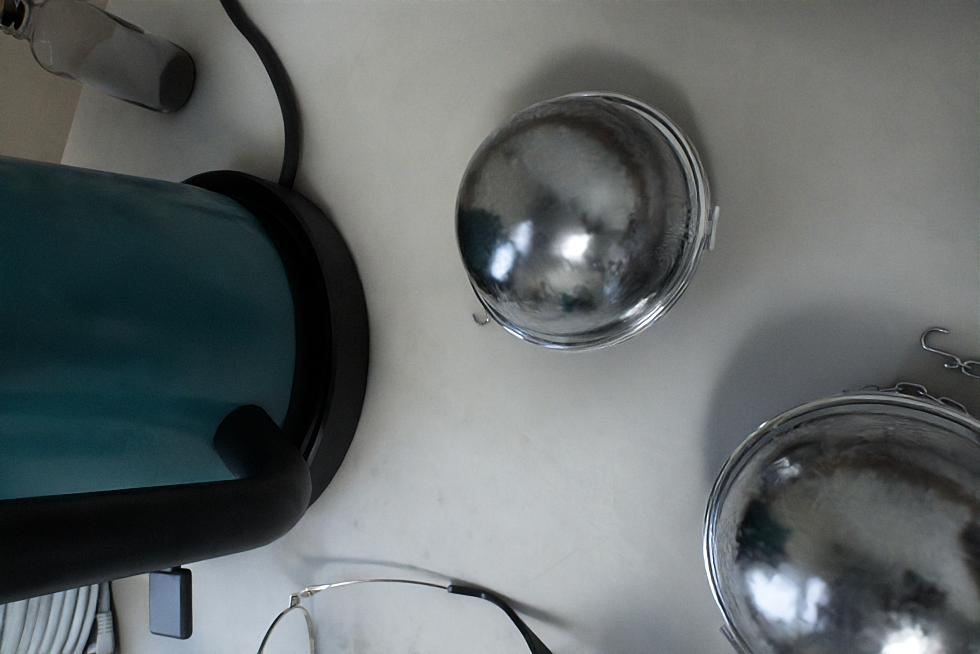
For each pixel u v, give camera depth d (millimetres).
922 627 136
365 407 303
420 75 300
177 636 297
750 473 172
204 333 248
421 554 282
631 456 239
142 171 405
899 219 202
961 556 136
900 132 204
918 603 137
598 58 257
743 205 226
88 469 228
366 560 297
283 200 307
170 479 255
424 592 280
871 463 150
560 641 248
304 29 341
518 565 259
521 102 273
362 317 301
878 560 141
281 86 335
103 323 221
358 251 312
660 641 230
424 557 281
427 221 293
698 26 238
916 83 202
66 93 524
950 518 139
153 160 400
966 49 197
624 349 243
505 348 269
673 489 231
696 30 238
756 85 226
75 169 256
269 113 350
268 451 238
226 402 257
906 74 204
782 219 219
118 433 229
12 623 346
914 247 200
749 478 171
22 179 226
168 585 302
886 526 142
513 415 265
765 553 157
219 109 372
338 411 289
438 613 276
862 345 205
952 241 195
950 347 194
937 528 139
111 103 428
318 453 289
